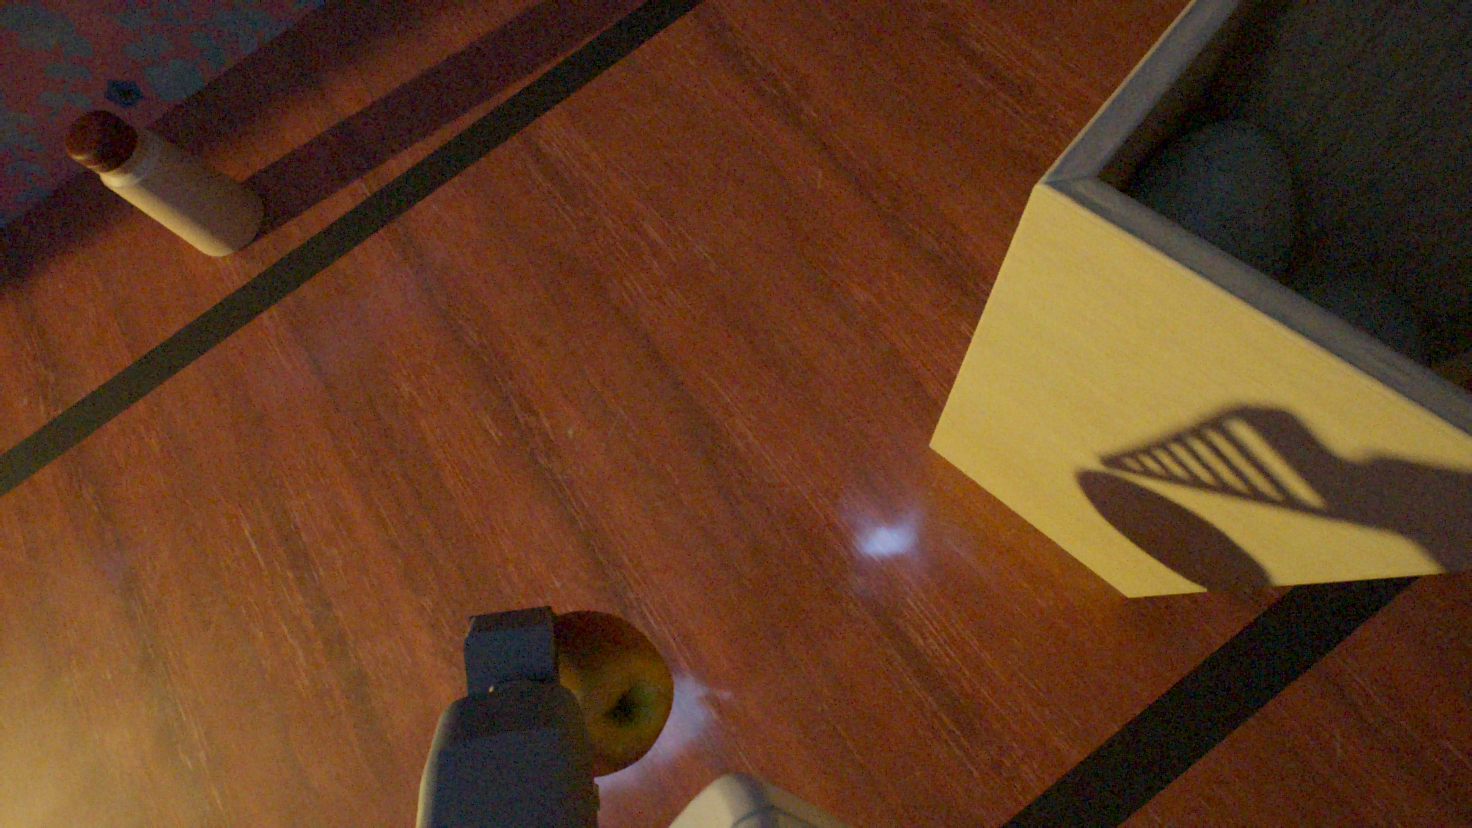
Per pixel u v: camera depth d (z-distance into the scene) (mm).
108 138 451
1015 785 371
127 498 503
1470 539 161
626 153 517
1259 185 210
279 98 586
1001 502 410
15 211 592
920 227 465
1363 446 162
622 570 434
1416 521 169
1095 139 169
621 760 243
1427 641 360
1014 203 459
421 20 585
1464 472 147
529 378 479
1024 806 367
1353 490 177
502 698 160
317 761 431
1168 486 246
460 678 431
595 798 159
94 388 534
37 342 555
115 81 563
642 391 464
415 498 468
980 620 395
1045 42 488
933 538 411
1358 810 345
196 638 465
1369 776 348
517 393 478
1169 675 373
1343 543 199
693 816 86
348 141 561
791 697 399
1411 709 353
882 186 477
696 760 398
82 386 536
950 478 418
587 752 160
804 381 449
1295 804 350
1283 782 353
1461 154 209
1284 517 209
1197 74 199
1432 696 353
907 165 479
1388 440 155
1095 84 473
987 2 504
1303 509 199
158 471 505
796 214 482
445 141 546
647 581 430
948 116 484
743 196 492
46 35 517
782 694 400
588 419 465
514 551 448
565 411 469
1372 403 149
